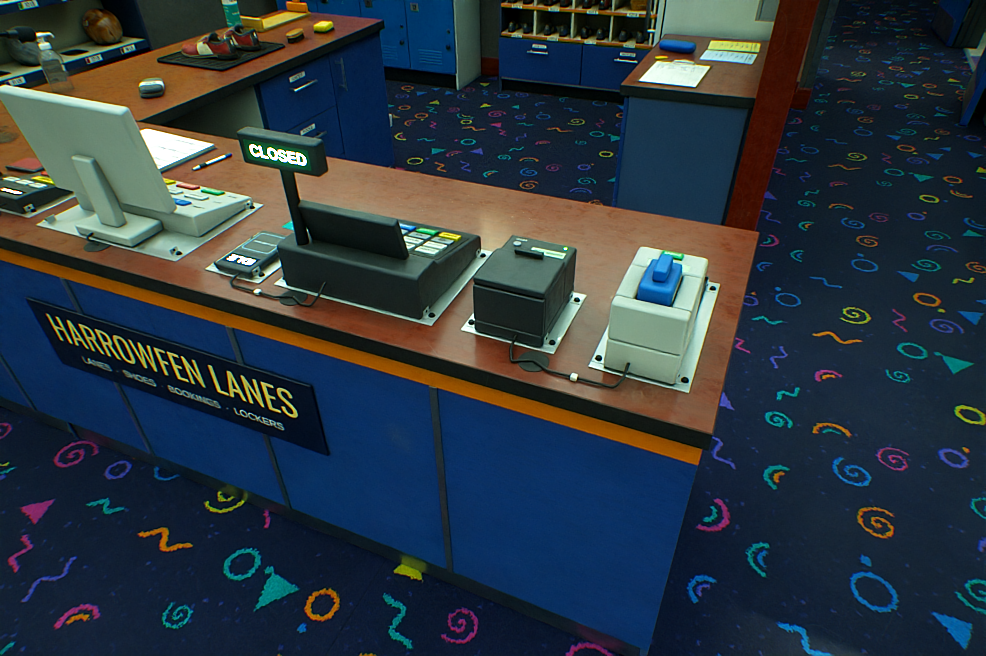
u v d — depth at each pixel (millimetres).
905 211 3530
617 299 1099
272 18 3382
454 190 1789
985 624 1731
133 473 2173
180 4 4934
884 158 4082
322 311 1343
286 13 3471
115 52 4229
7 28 3918
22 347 2000
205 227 1599
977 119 4550
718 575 1842
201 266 1491
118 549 1945
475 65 5503
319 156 1203
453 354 1225
